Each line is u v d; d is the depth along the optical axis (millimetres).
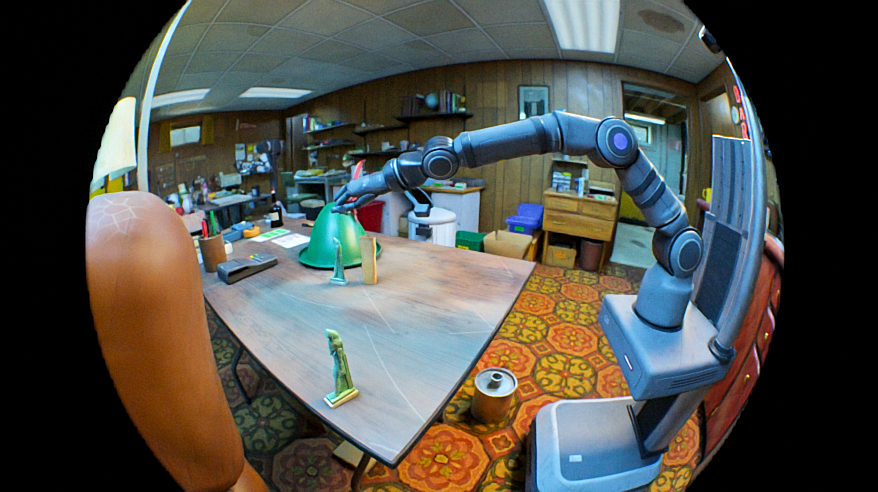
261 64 2163
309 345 370
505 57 2568
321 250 658
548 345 1456
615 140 364
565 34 1691
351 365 339
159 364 100
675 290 387
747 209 275
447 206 2889
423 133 3439
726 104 1304
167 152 2874
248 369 1156
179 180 3246
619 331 465
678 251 376
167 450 76
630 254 2898
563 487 481
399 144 3668
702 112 1582
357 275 613
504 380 1010
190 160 3344
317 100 4256
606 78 2141
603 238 2187
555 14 1386
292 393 279
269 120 4639
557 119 398
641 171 378
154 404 85
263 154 2015
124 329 75
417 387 307
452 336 409
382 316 459
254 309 446
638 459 471
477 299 517
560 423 698
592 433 630
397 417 261
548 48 2105
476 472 752
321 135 4411
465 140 431
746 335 468
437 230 1577
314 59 2418
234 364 885
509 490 661
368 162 4027
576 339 1482
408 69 3178
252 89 2942
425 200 3709
